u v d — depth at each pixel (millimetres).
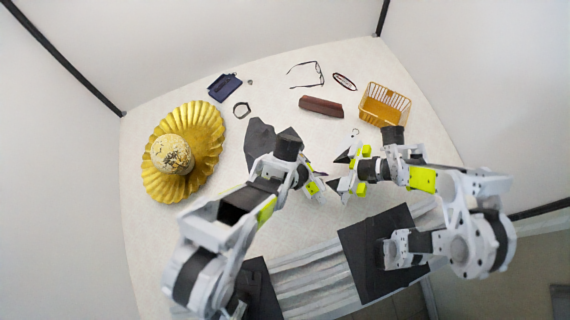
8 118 286
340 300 541
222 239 219
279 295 553
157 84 815
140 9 506
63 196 450
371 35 908
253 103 815
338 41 906
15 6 248
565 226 313
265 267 578
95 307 415
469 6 396
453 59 556
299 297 582
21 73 324
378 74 826
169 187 714
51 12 344
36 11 308
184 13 587
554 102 263
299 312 534
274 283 602
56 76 472
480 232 189
